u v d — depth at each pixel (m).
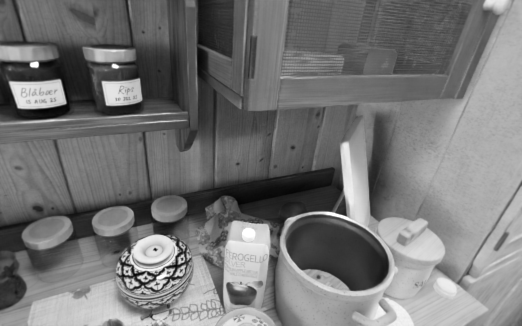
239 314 0.486
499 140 0.561
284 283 0.472
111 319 0.475
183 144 0.590
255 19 0.311
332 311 0.422
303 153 0.890
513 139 0.540
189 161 0.730
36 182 0.597
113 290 0.561
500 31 0.535
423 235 0.589
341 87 0.409
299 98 0.386
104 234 0.565
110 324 0.462
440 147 0.669
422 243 0.566
